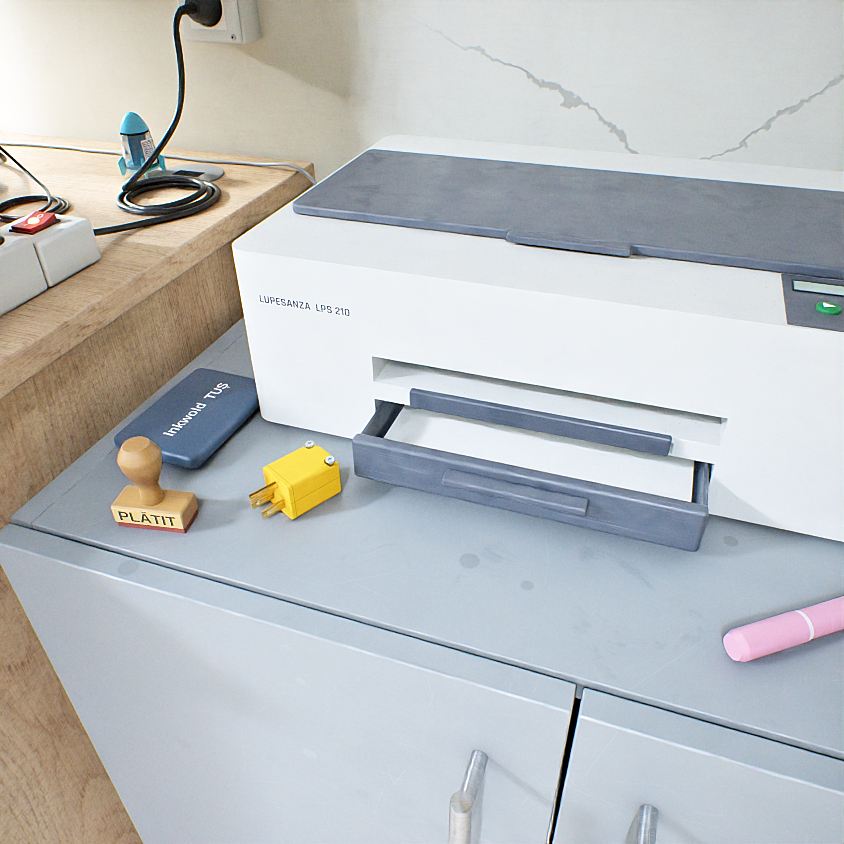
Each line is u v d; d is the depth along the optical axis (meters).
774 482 0.435
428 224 0.491
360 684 0.407
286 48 0.786
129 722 0.545
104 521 0.468
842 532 0.439
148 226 0.675
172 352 0.669
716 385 0.413
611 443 0.451
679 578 0.425
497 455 0.495
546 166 0.585
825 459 0.416
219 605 0.414
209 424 0.530
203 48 0.817
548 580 0.425
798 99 0.657
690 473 0.478
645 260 0.451
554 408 0.467
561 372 0.441
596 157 0.632
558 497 0.430
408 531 0.459
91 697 0.542
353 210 0.506
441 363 0.467
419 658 0.384
